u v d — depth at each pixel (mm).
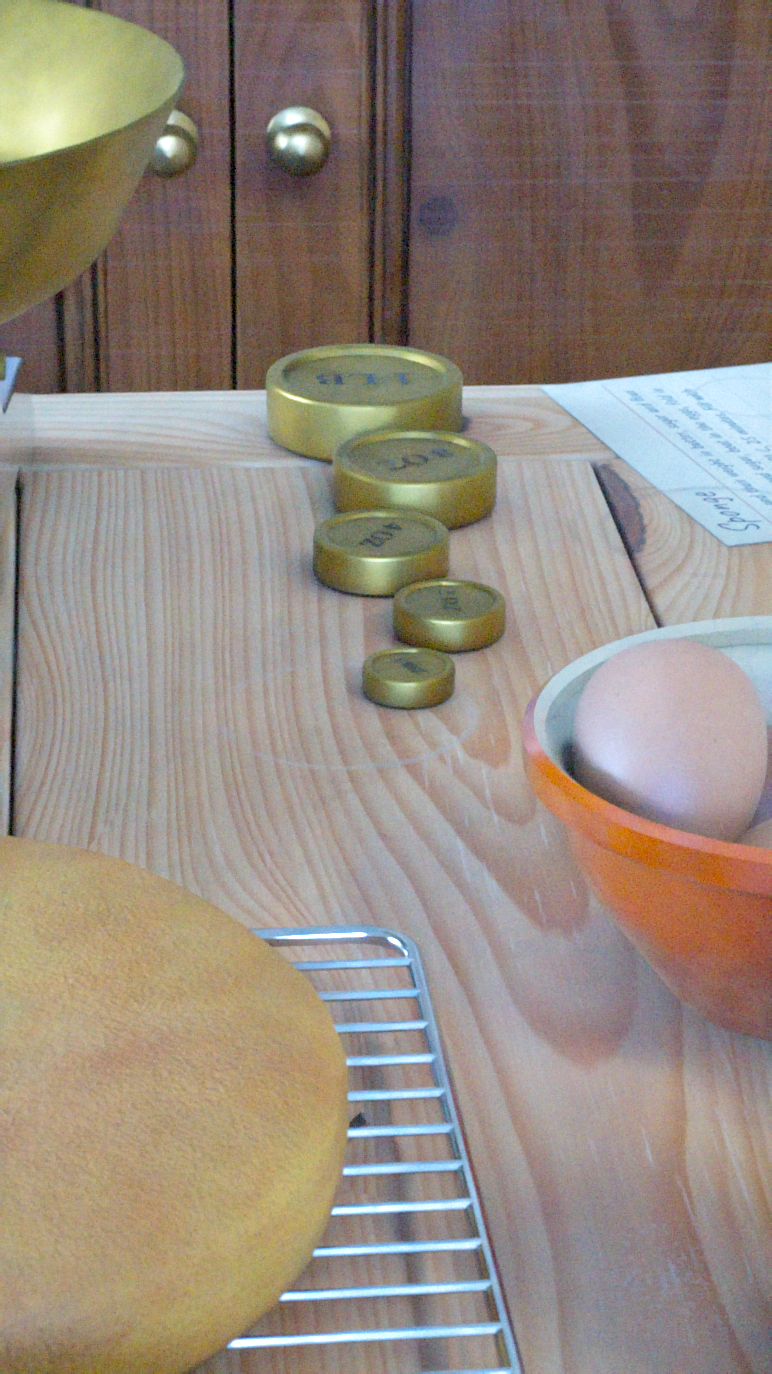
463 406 1148
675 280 2148
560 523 1051
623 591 1002
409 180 2109
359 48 2061
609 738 753
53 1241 590
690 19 2083
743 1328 662
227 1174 614
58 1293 585
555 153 2109
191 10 2043
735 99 2105
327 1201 639
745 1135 727
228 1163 615
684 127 2109
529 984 786
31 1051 644
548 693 783
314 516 1054
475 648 959
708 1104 739
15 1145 615
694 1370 650
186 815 864
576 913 818
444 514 1040
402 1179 710
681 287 2150
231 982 673
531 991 783
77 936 687
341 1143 647
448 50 2077
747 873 711
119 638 966
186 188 2086
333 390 1103
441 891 828
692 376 1176
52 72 870
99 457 1099
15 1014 656
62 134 863
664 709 750
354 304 2124
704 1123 731
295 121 2071
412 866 840
